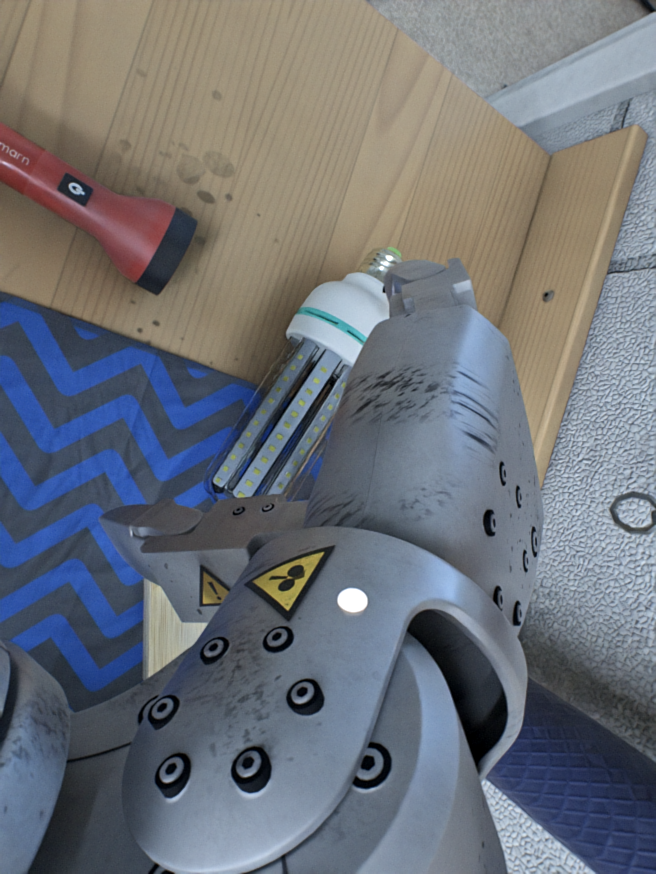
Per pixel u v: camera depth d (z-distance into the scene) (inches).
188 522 6.38
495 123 16.40
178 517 6.56
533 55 60.90
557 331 15.44
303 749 2.81
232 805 2.68
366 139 14.46
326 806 2.66
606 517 13.51
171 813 2.77
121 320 12.18
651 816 8.58
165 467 12.97
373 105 14.44
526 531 5.87
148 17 11.71
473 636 3.76
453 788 2.76
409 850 2.53
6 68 10.66
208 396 13.25
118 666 13.01
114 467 12.43
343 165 14.24
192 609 6.37
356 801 2.71
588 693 12.72
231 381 13.47
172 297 12.63
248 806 2.67
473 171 16.23
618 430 13.87
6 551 11.61
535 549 6.12
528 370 15.89
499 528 4.89
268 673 3.17
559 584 14.01
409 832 2.57
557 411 15.06
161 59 11.93
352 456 4.93
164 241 10.81
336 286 12.65
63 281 11.56
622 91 16.28
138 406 12.51
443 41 55.25
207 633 3.81
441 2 54.60
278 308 13.88
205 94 12.44
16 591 11.79
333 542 4.02
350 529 4.10
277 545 4.30
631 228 15.16
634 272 14.72
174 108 12.17
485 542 4.63
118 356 12.19
